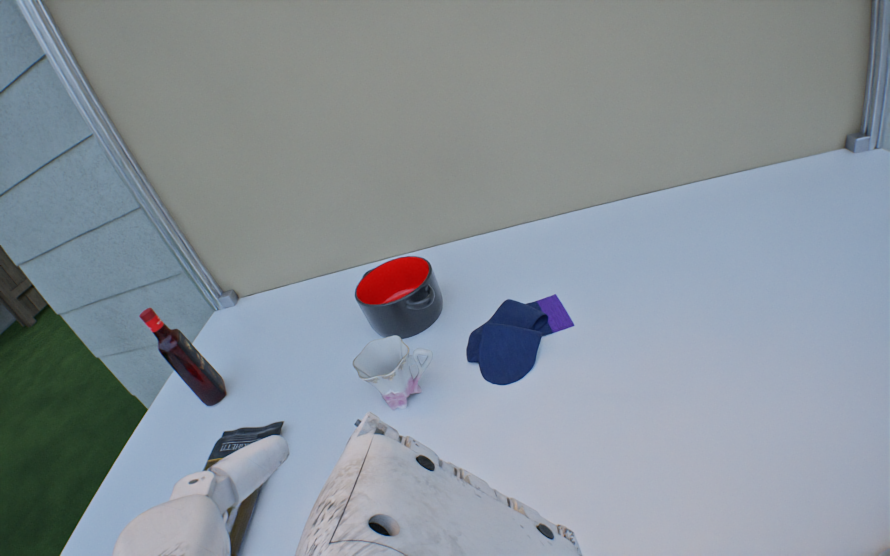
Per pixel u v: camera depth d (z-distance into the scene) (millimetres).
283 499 452
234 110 673
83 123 747
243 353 725
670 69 595
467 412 474
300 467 483
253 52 617
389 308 578
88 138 771
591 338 500
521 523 109
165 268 952
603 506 342
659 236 611
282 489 464
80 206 867
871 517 248
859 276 420
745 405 364
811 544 255
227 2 573
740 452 332
